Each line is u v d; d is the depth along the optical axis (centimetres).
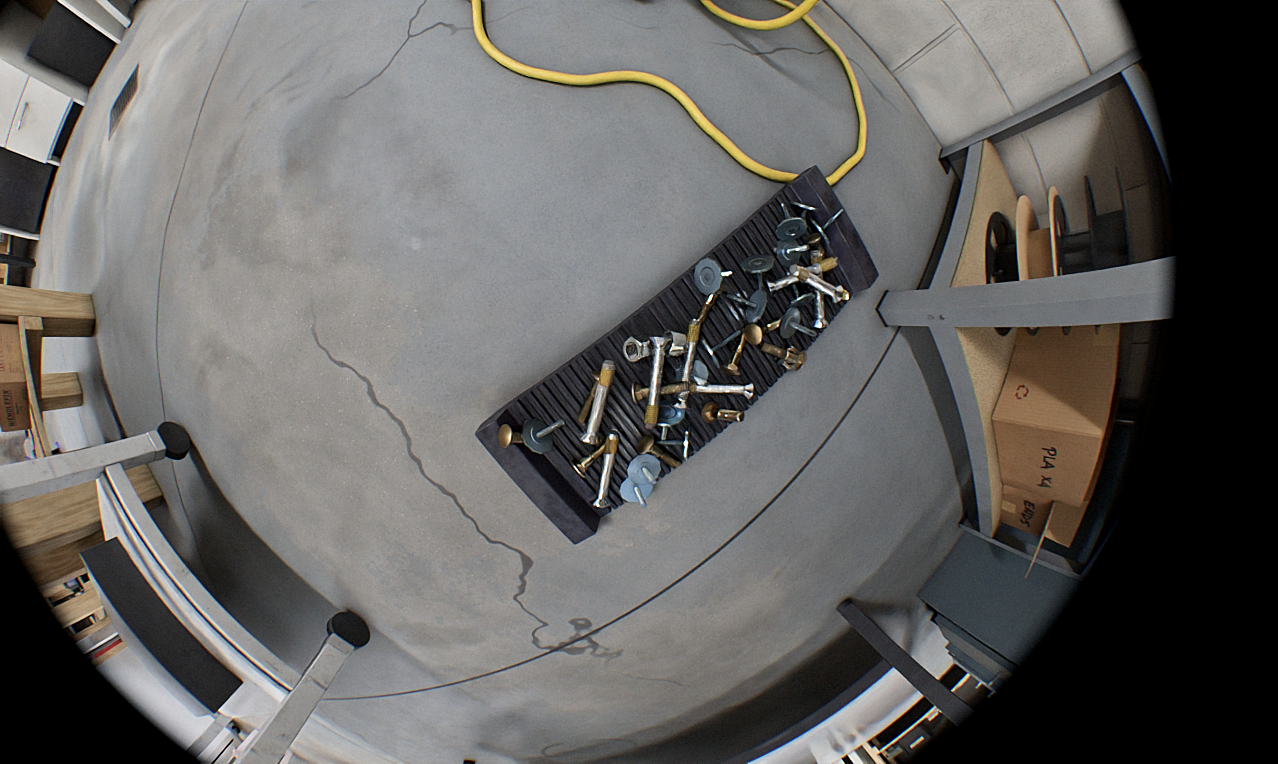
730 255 36.4
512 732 26.1
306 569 32.2
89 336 34.2
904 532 31.9
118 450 17.8
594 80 39.6
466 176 39.3
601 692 29.2
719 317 35.0
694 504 34.7
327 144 39.9
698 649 30.6
